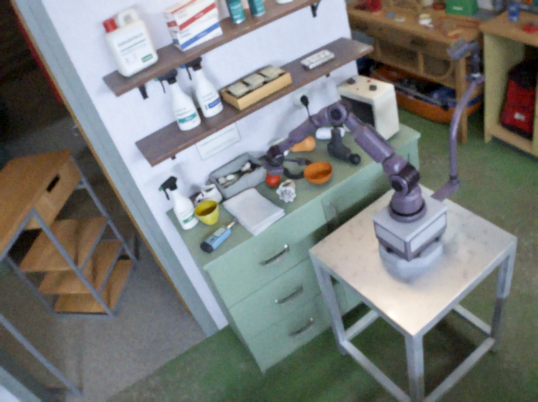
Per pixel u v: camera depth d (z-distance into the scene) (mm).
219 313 2544
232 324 2270
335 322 2071
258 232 1801
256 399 2216
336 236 1828
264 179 2048
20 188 2424
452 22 3002
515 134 3020
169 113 1875
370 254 1712
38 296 2861
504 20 2627
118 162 1856
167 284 2986
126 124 1804
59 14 1492
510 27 2539
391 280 1597
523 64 2878
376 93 1889
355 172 1932
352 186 1971
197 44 1636
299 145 2120
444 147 3289
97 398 2437
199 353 2513
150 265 3167
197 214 1915
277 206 1877
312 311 2232
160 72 1553
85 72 1631
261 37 1922
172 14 1539
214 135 2026
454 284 1509
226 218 1927
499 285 1742
